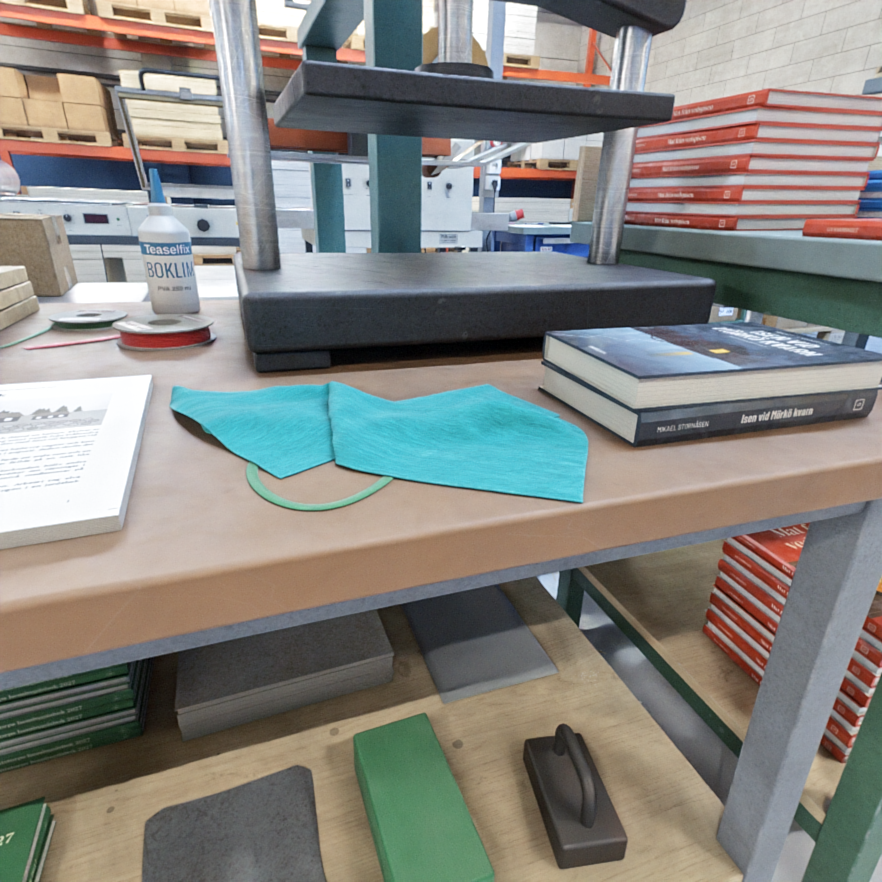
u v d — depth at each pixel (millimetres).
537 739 766
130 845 676
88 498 297
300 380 522
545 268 736
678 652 1001
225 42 569
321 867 653
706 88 7626
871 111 773
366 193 2741
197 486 329
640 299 634
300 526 292
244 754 780
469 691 881
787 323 4001
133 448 355
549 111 566
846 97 754
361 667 863
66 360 561
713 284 660
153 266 743
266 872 648
